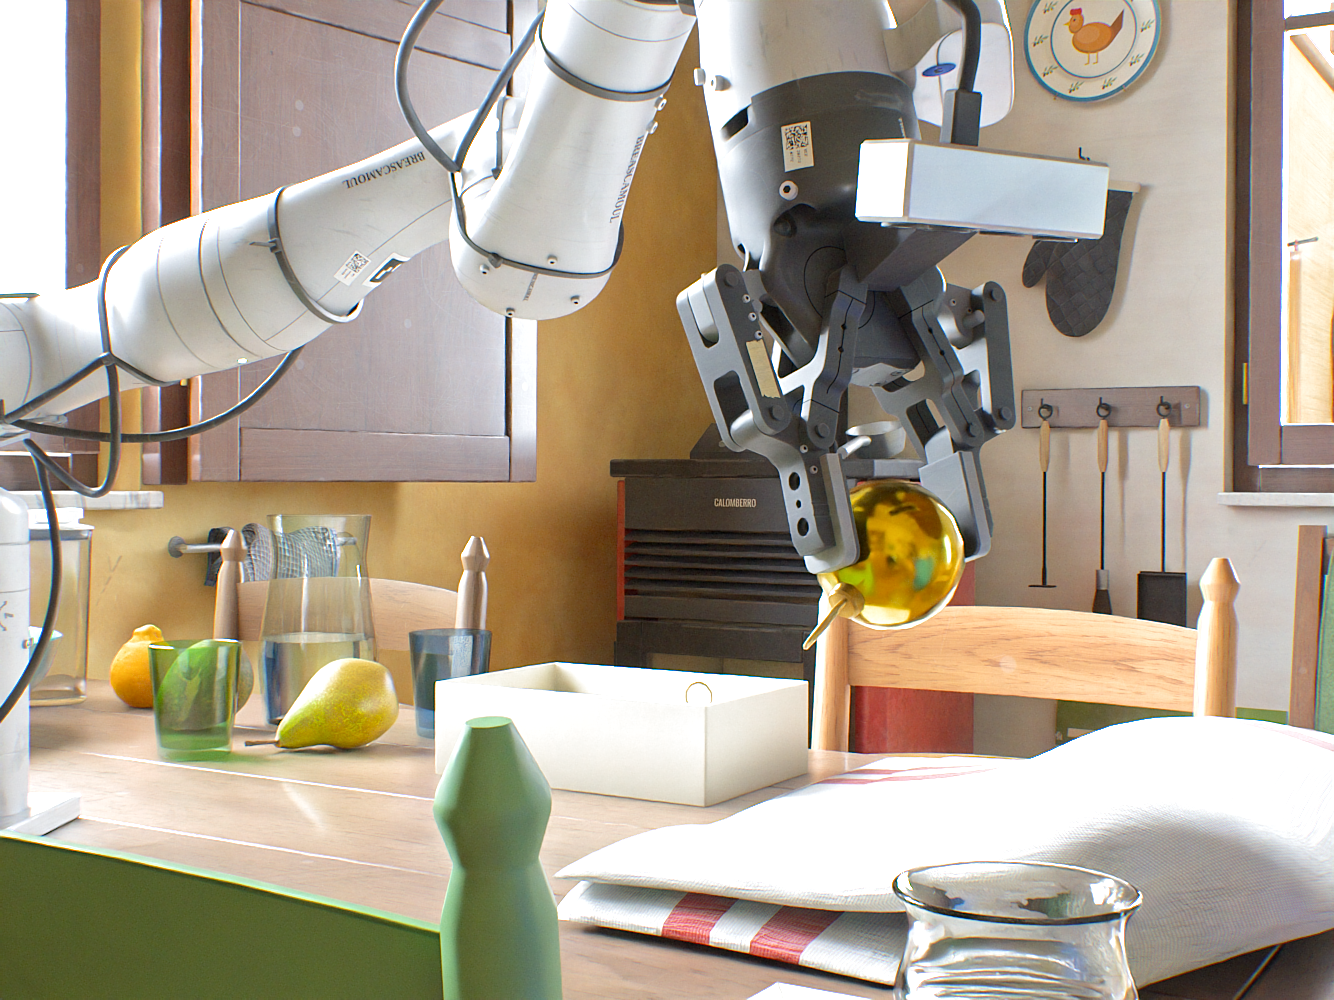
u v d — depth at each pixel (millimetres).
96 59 2058
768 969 781
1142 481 2911
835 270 583
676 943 824
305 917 438
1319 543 2683
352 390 2252
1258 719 2807
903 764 1291
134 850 1023
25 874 484
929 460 608
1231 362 2883
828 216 582
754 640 2581
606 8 736
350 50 2243
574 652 2924
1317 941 833
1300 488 2838
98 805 1162
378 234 949
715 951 810
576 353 2921
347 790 1223
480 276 883
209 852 1019
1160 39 2890
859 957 776
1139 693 1338
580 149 803
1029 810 787
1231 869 742
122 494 2004
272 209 938
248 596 1838
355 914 435
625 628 2705
